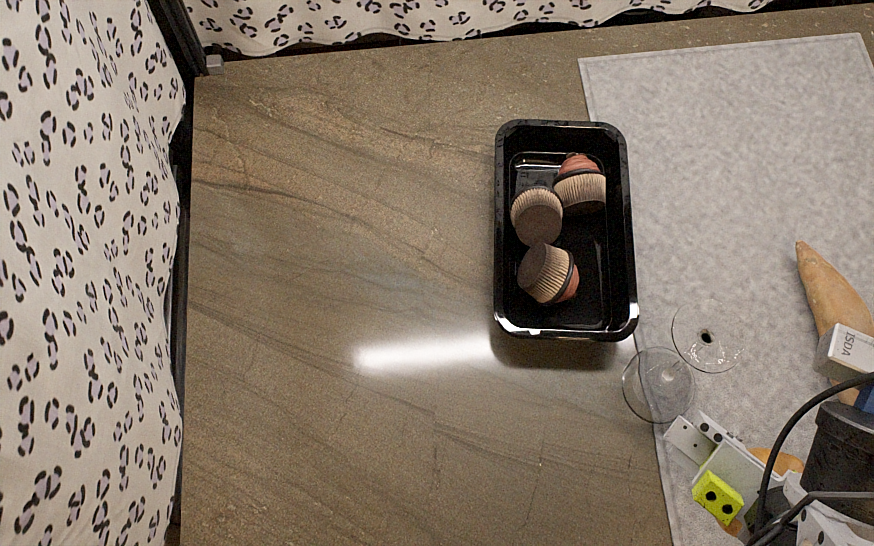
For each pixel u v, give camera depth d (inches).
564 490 30.32
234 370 32.17
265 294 33.50
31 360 19.77
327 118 37.07
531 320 33.05
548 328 32.79
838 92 37.58
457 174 35.88
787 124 36.85
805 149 36.31
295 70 38.16
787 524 16.89
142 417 26.99
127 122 29.30
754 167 35.91
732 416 31.33
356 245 34.44
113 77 28.73
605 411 31.55
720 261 34.03
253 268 33.98
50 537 21.11
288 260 34.14
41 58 22.85
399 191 35.52
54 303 21.53
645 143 36.40
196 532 29.65
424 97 37.56
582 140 35.15
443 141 36.58
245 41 37.57
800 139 36.52
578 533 29.69
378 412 31.50
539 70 38.22
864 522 16.07
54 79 23.62
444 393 31.82
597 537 29.64
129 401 25.91
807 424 31.22
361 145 36.48
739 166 35.93
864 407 17.73
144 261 31.19
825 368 18.23
